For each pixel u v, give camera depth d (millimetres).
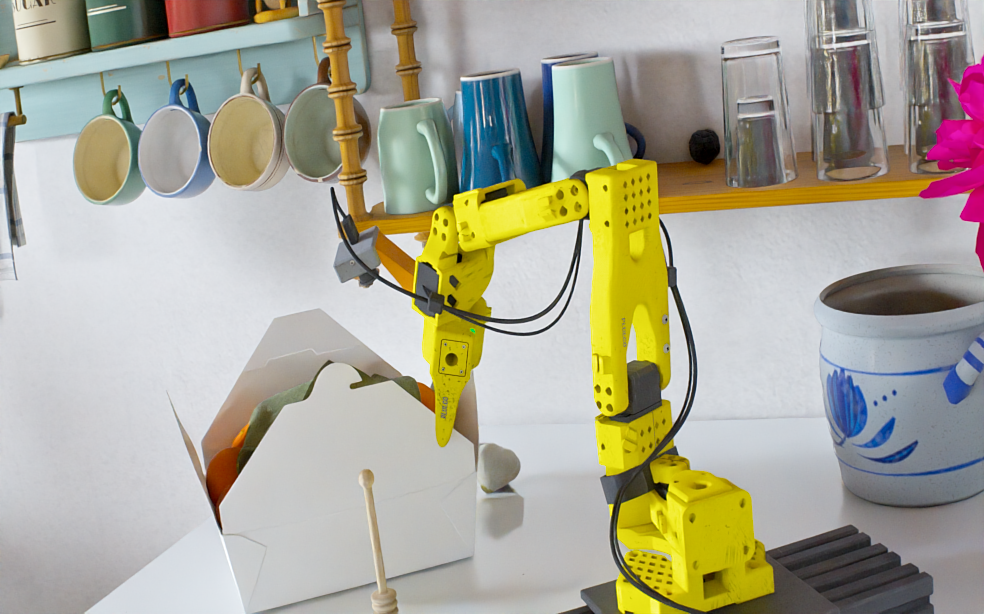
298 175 1426
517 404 1529
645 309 990
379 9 1496
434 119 1338
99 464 1763
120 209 1674
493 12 1449
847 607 935
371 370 1314
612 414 980
